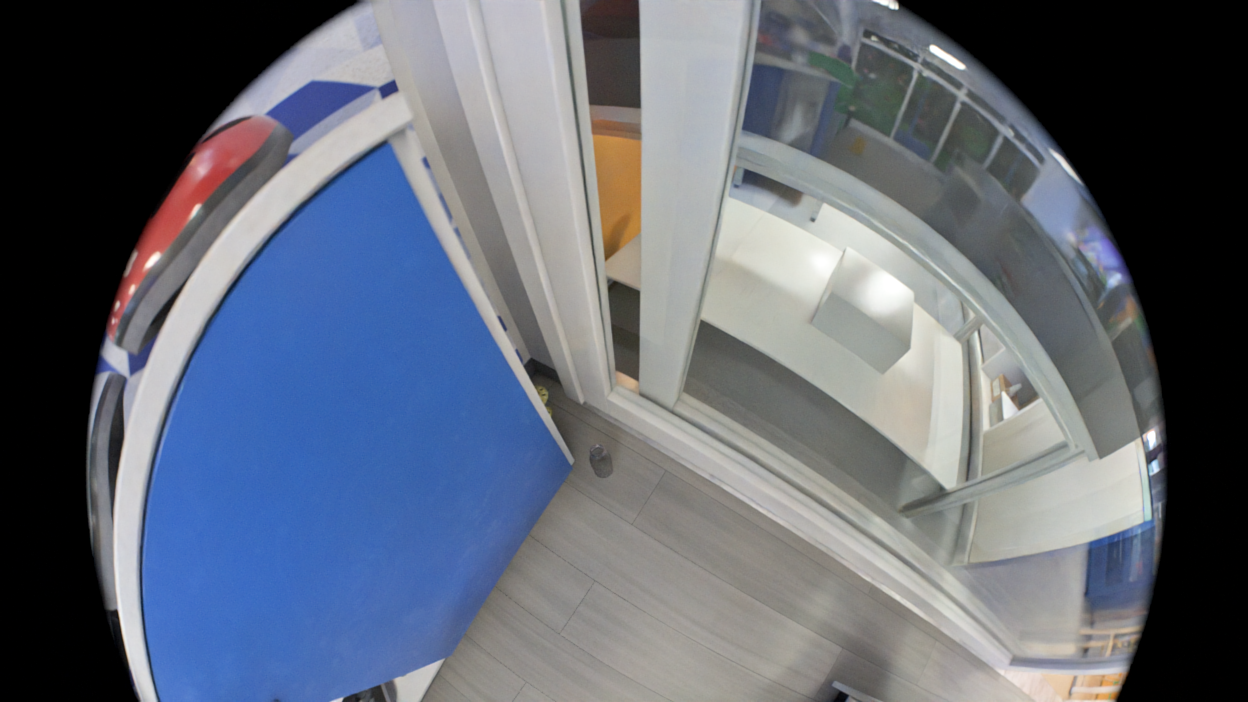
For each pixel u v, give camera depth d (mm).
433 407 298
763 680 757
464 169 345
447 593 524
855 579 821
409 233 164
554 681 775
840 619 791
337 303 147
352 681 327
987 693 601
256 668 145
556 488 778
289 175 55
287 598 190
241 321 84
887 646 750
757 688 751
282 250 86
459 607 601
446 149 306
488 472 466
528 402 465
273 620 173
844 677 737
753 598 825
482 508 503
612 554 871
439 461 350
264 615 161
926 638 738
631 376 1017
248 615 140
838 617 793
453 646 668
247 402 112
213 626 95
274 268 88
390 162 109
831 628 786
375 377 214
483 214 443
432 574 449
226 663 103
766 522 882
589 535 886
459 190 398
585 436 965
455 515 438
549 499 774
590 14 133
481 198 404
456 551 489
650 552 870
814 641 779
